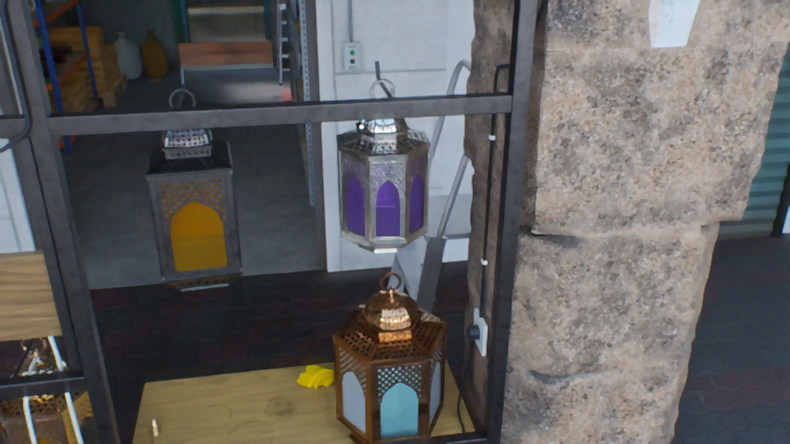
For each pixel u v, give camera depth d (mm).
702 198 1386
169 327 3552
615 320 1485
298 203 4907
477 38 1612
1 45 3355
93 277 3993
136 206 4861
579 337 1486
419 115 1188
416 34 3568
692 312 1505
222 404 1816
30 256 1185
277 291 3858
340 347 1564
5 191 3542
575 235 1375
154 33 8084
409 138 1397
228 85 7730
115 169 5481
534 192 1336
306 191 5097
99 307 3715
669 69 1261
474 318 1745
